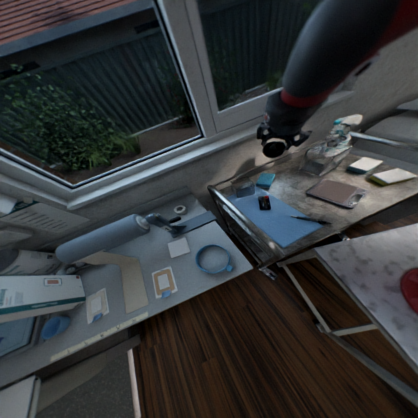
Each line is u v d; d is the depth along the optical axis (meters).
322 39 0.168
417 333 0.307
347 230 1.187
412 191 0.488
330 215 0.498
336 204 0.515
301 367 0.793
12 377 0.392
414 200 0.808
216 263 0.464
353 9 0.146
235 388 0.798
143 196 0.624
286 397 0.742
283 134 0.359
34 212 0.488
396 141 0.523
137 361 0.962
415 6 0.156
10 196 0.420
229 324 0.976
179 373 0.883
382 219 1.025
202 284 0.433
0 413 0.363
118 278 0.507
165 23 0.309
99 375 0.960
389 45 0.492
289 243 0.469
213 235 0.531
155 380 0.887
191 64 0.365
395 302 0.343
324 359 0.792
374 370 0.453
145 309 0.425
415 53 0.562
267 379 0.793
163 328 1.045
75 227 0.619
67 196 0.527
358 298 0.362
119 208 0.628
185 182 0.654
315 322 0.852
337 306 0.914
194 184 0.689
